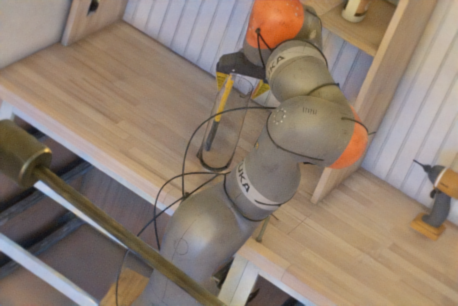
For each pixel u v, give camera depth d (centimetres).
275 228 362.1
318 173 390.5
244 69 332.7
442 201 370.7
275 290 396.1
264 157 291.2
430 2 363.1
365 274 358.5
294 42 304.0
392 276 361.7
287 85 298.6
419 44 377.5
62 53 398.2
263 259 350.9
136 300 332.2
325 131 284.0
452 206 390.8
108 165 365.9
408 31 359.6
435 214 373.2
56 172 429.1
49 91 380.0
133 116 383.5
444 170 367.8
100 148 365.9
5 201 413.3
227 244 310.5
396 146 392.6
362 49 352.7
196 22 412.3
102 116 378.5
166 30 418.8
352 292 350.4
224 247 310.2
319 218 372.4
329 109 286.2
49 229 449.8
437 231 374.2
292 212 370.6
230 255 314.3
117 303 321.7
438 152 386.7
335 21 356.9
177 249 309.4
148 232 450.6
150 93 396.1
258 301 384.6
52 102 376.1
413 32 365.2
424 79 380.5
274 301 403.2
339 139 285.9
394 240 375.5
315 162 289.5
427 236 375.1
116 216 455.2
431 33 374.5
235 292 362.7
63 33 403.3
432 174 368.4
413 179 393.7
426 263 371.6
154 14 418.9
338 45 390.3
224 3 404.7
